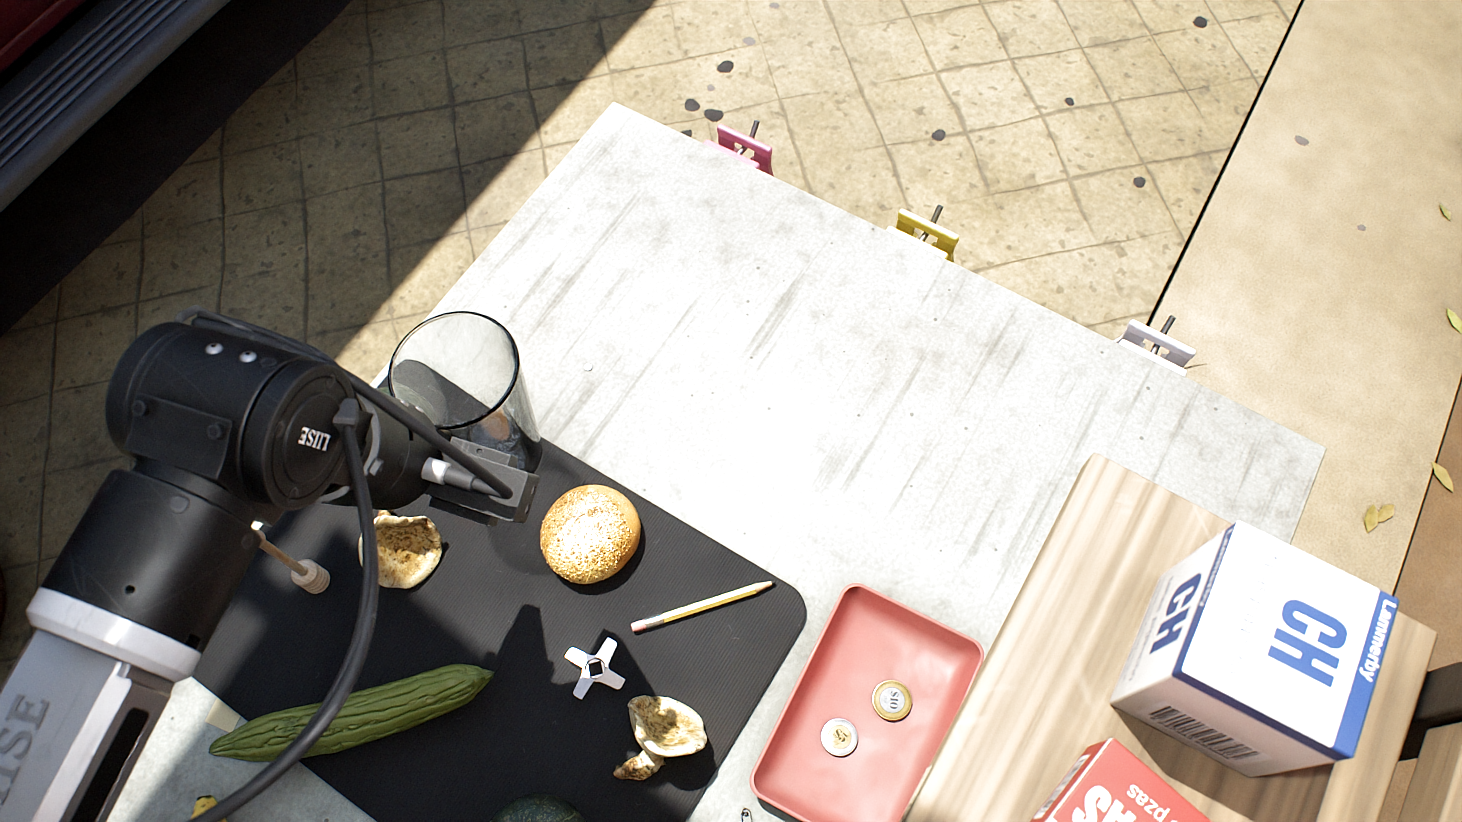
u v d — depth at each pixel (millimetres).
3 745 294
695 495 750
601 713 679
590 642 700
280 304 1736
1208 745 366
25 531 1562
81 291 1763
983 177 1812
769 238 850
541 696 685
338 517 746
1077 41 1955
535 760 666
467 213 1809
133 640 305
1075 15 1986
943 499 743
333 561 731
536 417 782
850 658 691
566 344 810
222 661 700
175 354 345
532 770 664
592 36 1994
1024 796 374
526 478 480
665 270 838
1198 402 772
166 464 330
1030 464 753
